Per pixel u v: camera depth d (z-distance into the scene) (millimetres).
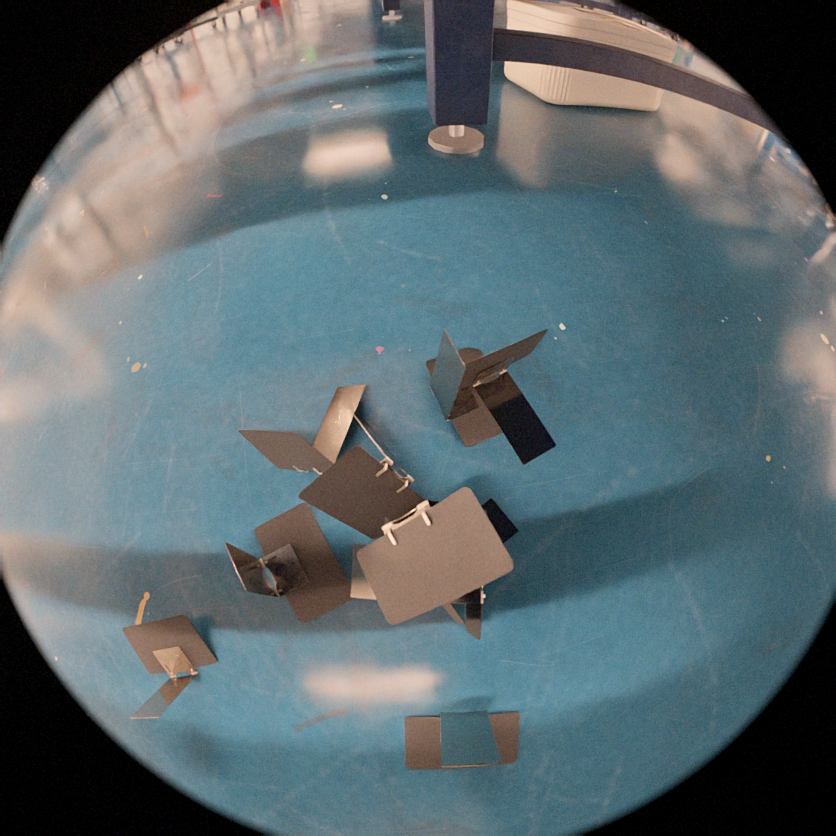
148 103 935
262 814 193
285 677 260
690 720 218
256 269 434
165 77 1161
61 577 281
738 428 334
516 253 429
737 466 317
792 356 370
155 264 459
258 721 240
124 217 533
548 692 250
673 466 322
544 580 290
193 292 427
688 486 314
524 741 232
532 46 361
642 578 284
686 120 675
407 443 341
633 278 415
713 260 435
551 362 369
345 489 264
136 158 660
